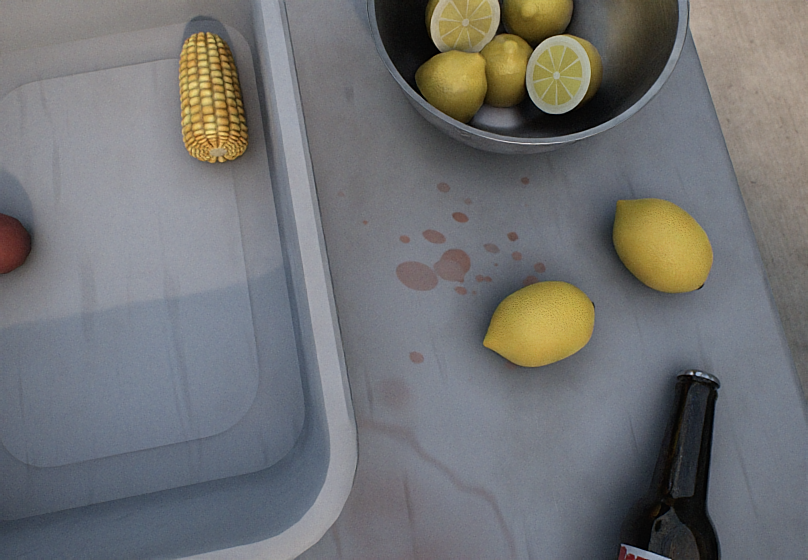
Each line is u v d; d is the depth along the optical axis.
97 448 0.433
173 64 0.508
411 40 0.484
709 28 1.363
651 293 0.465
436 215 0.480
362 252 0.473
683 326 0.458
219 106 0.451
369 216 0.480
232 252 0.468
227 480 0.421
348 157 0.493
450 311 0.462
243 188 0.482
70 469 0.431
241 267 0.465
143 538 0.335
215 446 0.435
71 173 0.485
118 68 0.507
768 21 1.366
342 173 0.489
